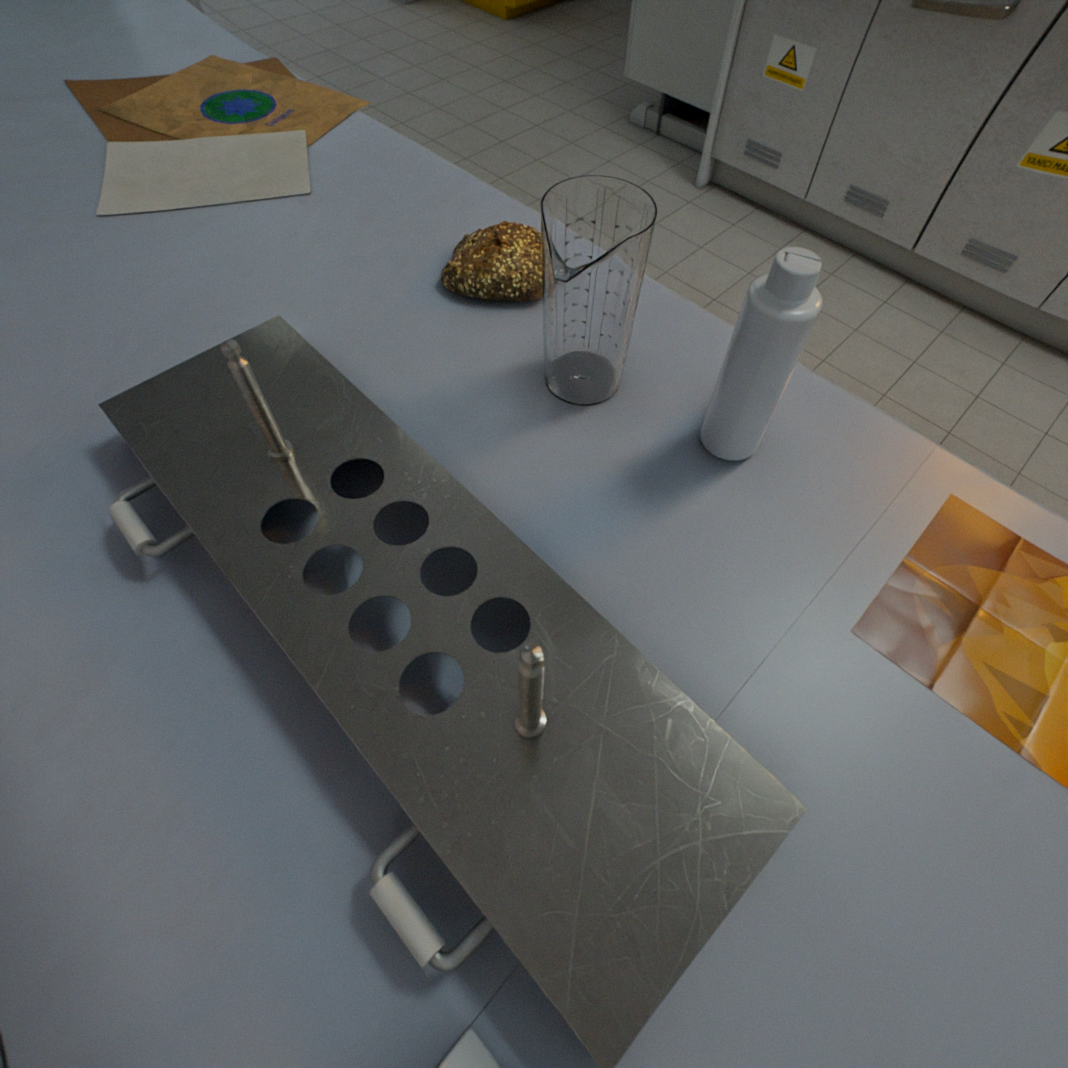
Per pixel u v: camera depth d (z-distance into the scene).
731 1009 0.328
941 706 0.421
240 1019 0.321
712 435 0.517
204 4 3.221
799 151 2.131
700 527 0.494
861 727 0.411
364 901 0.350
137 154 0.769
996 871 0.368
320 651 0.385
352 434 0.481
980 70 1.722
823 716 0.415
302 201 0.728
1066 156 1.707
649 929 0.311
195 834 0.365
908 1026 0.329
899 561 0.483
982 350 1.978
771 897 0.356
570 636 0.394
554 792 0.344
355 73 2.925
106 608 0.442
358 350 0.594
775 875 0.363
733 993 0.331
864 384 1.875
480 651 0.387
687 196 2.416
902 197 1.994
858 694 0.424
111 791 0.377
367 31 3.189
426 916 0.347
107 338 0.593
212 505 0.441
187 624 0.437
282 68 0.914
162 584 0.453
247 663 0.423
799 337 0.426
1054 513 0.513
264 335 0.539
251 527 0.432
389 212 0.721
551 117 2.737
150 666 0.420
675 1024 0.324
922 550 0.488
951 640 0.447
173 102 0.843
